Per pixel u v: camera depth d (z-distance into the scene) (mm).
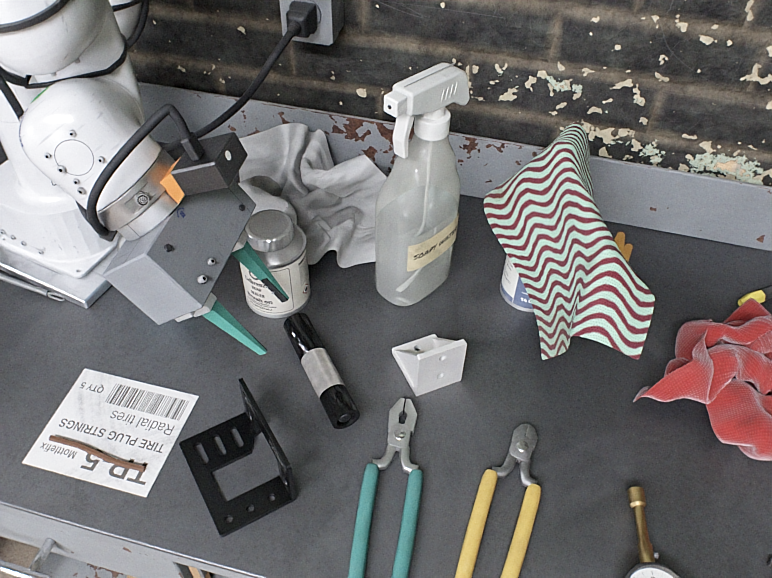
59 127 490
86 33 481
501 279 792
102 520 591
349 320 750
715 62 716
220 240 584
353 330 741
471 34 762
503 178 861
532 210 658
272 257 695
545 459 642
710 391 659
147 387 684
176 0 821
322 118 864
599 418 673
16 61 460
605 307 550
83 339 724
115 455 633
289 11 712
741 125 757
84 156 501
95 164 506
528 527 584
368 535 579
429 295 777
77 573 1224
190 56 873
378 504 608
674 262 822
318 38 755
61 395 676
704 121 765
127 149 478
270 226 696
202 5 817
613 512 607
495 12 737
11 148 691
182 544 579
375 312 759
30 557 1458
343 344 728
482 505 596
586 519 602
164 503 604
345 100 865
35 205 732
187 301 544
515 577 556
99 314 748
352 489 617
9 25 438
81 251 770
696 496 619
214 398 679
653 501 615
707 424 670
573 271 612
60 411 663
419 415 671
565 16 723
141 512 597
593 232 573
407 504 596
